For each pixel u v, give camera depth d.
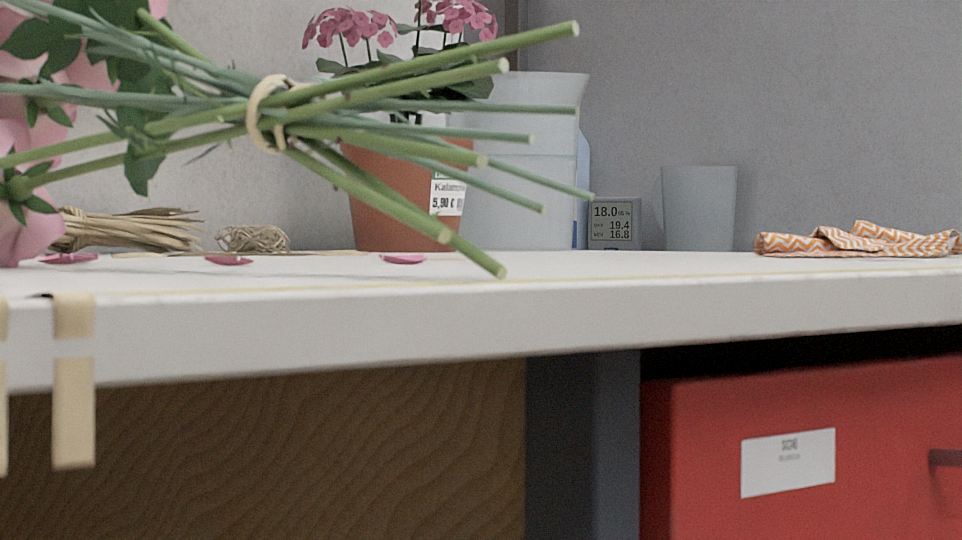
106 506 1.392
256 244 1.923
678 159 3.971
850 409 1.359
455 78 1.105
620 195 4.031
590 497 1.169
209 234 2.002
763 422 1.280
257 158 2.049
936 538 1.449
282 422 1.322
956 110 3.709
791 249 1.843
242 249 1.920
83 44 1.366
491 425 1.248
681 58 3.966
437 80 1.112
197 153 1.990
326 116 1.175
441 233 1.077
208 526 1.351
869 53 3.786
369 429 1.290
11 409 1.431
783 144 3.868
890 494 1.400
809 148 3.844
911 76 3.749
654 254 1.952
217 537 1.347
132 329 0.868
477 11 2.054
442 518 1.265
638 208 3.936
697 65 3.951
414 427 1.274
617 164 4.034
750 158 3.900
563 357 1.177
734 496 1.257
